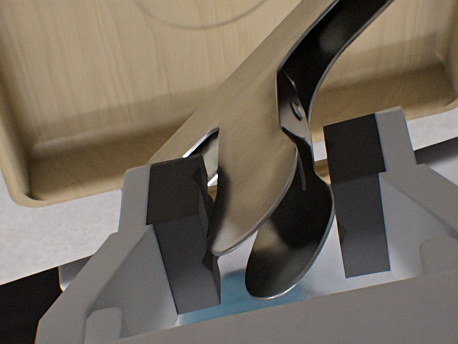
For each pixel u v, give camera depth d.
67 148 0.337
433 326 0.118
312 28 0.180
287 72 0.191
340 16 0.186
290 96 0.173
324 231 0.149
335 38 0.184
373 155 0.159
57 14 0.294
